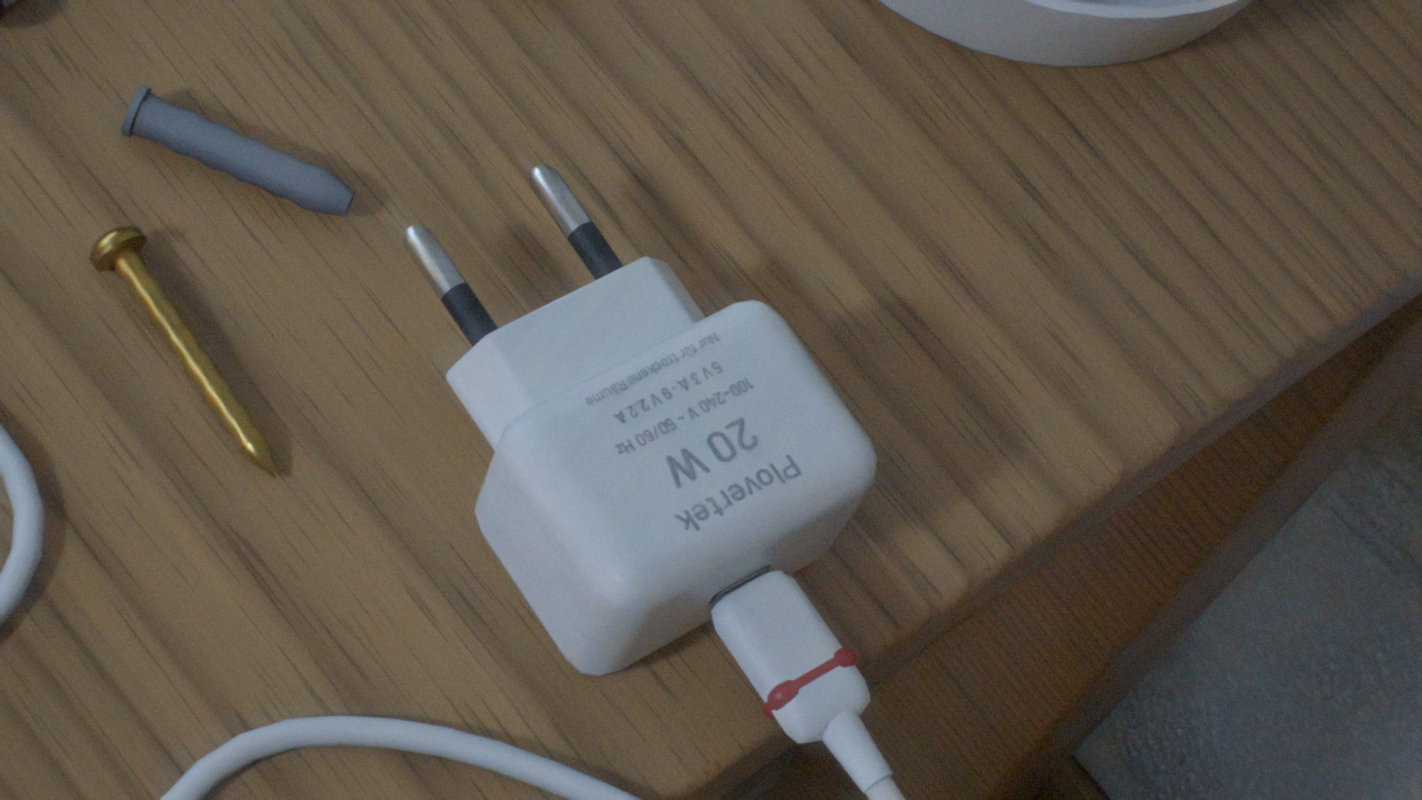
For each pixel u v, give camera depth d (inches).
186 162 16.53
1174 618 26.42
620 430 15.14
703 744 15.73
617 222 16.95
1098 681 26.45
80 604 15.34
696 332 15.51
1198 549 24.19
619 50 17.44
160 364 15.99
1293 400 22.35
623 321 15.75
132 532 15.56
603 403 15.19
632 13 17.56
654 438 15.16
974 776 28.78
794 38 17.73
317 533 15.77
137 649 15.30
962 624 27.56
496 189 16.87
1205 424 17.28
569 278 16.73
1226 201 17.89
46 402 15.76
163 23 16.87
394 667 15.55
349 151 16.78
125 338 16.01
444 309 16.48
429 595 15.76
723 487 15.13
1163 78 18.17
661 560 14.90
